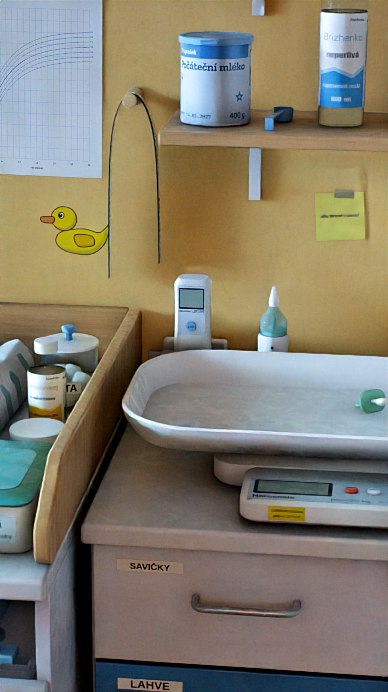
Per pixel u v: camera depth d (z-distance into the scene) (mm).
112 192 2360
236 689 1944
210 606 1878
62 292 2419
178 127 2125
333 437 1896
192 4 2259
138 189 2354
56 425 2062
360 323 2377
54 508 1762
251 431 1908
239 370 2210
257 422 2047
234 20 2259
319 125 2151
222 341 2353
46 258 2405
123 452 2106
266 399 2136
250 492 1878
